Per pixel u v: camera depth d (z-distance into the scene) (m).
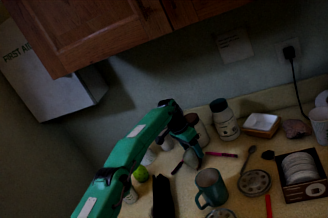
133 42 0.735
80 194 1.459
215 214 0.779
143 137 0.719
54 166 1.349
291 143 0.894
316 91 0.994
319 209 0.658
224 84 1.096
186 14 0.658
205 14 0.647
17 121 1.217
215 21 0.963
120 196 0.607
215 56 1.038
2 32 1.026
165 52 1.079
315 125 0.787
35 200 1.202
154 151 1.222
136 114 1.296
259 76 1.040
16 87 1.177
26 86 1.159
